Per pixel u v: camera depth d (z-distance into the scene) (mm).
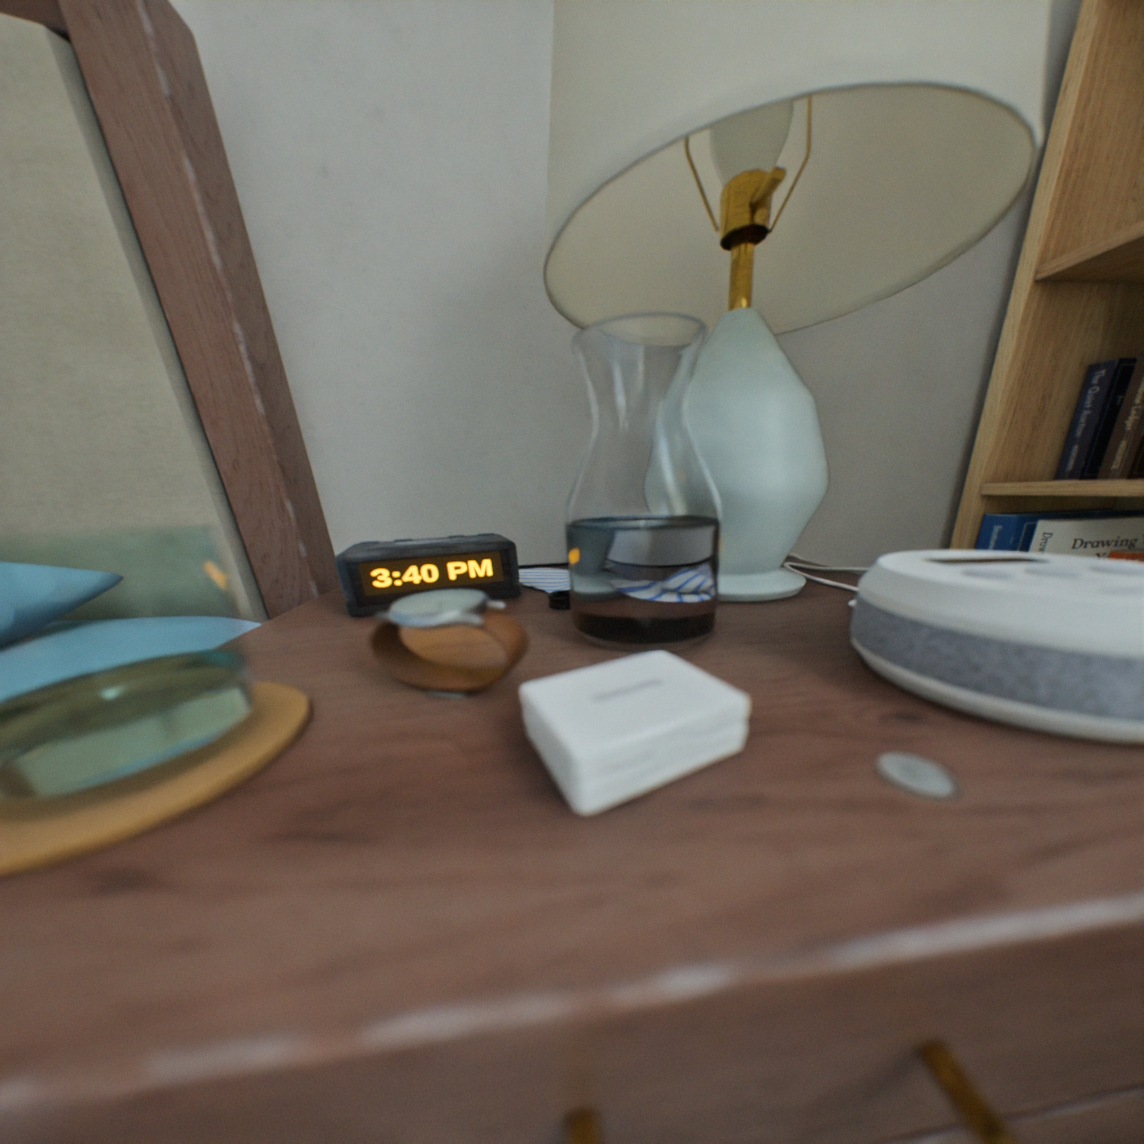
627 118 178
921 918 81
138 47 279
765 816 107
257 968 76
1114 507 536
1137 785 112
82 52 277
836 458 510
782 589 296
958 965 78
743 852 96
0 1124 61
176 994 72
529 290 415
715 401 264
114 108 287
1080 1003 111
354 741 146
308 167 365
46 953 80
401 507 468
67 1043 66
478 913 85
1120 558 443
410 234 389
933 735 137
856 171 313
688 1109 104
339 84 351
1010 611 130
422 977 74
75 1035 67
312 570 409
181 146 297
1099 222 423
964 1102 97
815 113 318
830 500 527
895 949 76
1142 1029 121
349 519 465
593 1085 95
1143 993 113
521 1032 69
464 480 466
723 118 158
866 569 337
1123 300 451
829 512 532
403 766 131
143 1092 63
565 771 110
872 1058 107
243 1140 86
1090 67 379
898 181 293
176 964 77
